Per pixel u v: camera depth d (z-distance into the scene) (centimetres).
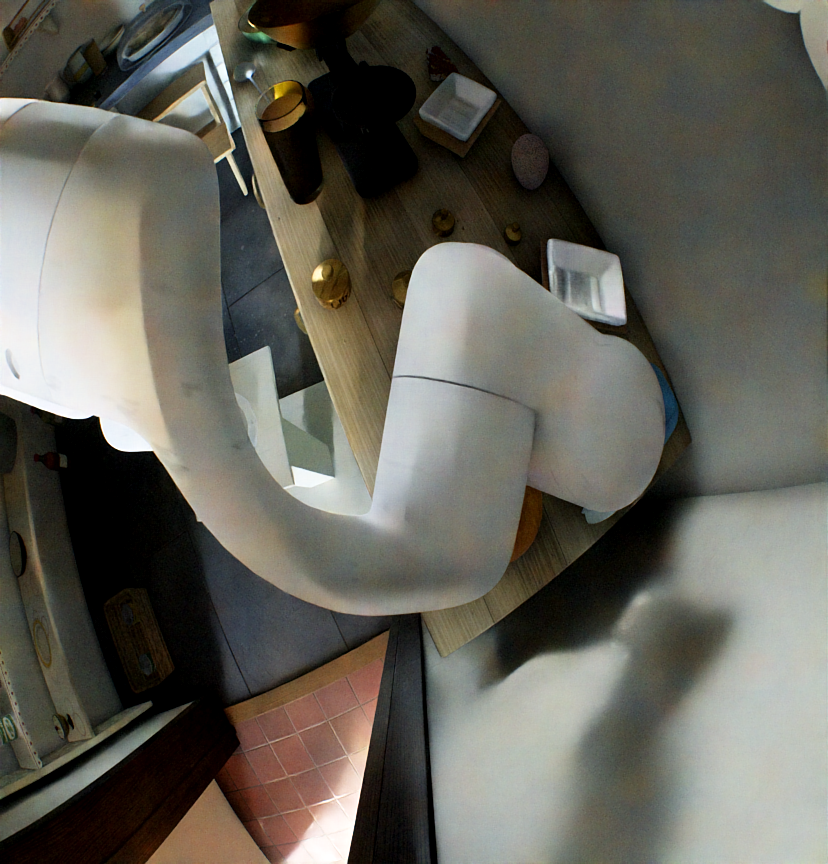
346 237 46.8
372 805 27.8
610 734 22.0
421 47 54.2
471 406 14.1
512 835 18.3
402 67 53.0
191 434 7.8
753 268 23.9
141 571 119.1
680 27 18.1
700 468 42.3
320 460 109.6
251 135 50.5
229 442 8.4
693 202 28.6
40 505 103.0
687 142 25.5
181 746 79.0
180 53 98.8
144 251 6.4
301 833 101.8
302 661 116.1
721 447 36.8
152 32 65.9
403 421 15.3
